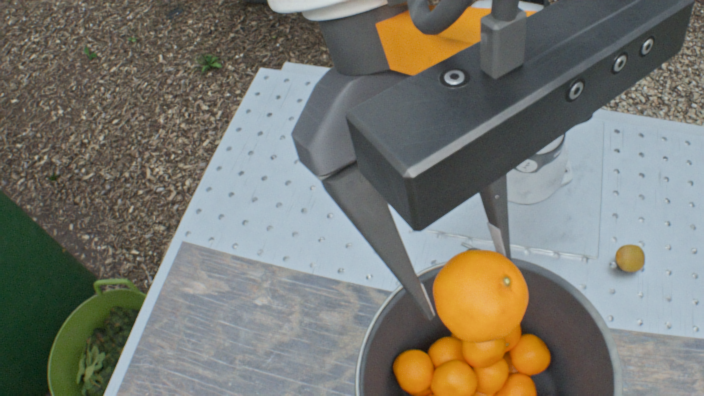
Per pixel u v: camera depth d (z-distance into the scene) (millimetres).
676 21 175
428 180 130
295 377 781
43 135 2080
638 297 888
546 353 713
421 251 925
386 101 141
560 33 160
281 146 1054
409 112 138
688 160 1052
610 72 162
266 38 2433
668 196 998
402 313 637
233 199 977
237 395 757
